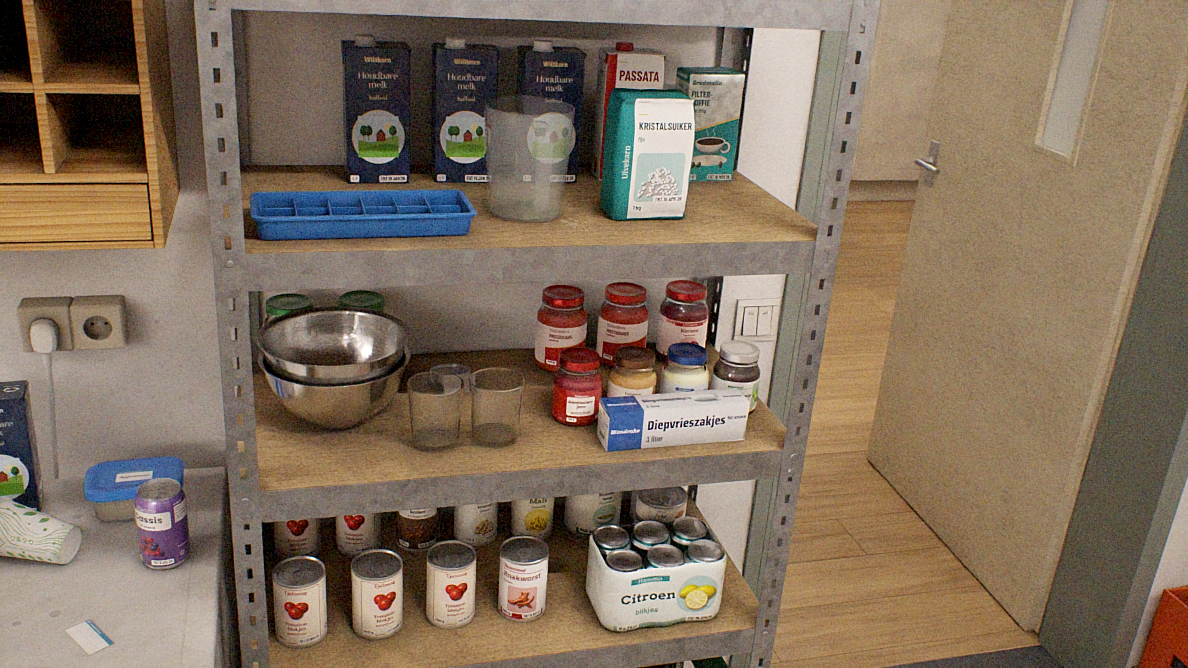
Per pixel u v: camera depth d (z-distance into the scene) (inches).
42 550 57.11
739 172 69.26
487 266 52.48
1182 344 91.60
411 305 69.51
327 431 60.03
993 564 117.32
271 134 63.00
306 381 56.79
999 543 116.15
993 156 115.21
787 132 71.80
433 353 70.50
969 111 119.24
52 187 50.94
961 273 121.64
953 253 123.07
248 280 49.61
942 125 124.50
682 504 70.52
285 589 60.56
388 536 72.92
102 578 57.37
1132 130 95.35
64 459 67.38
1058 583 107.89
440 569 63.05
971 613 114.88
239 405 51.81
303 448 58.14
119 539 60.66
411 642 63.21
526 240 53.53
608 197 57.66
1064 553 106.85
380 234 52.12
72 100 55.66
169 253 64.13
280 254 49.53
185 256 64.45
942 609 115.18
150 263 64.06
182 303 65.51
